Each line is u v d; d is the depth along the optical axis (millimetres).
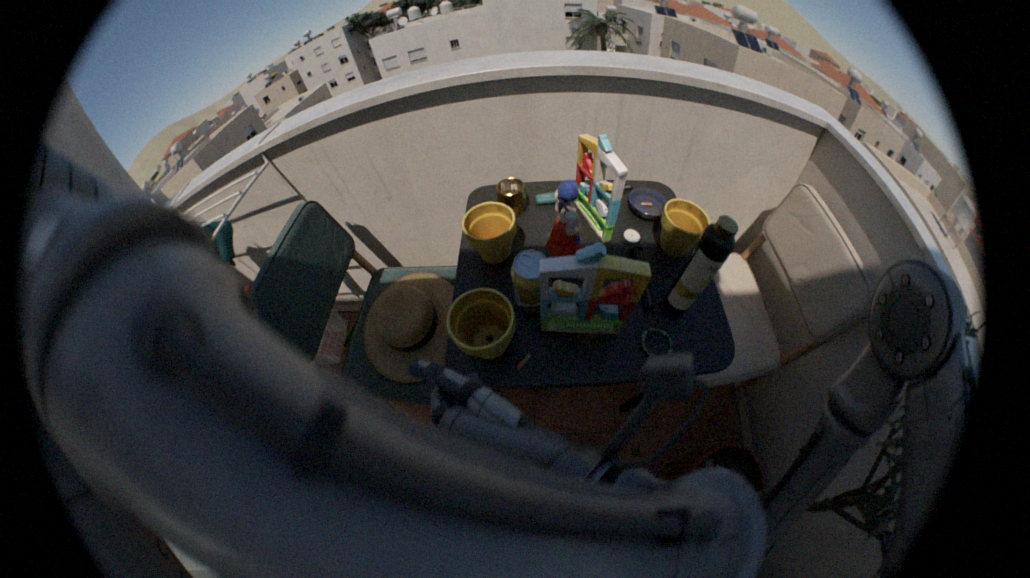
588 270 324
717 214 754
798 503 133
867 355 100
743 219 749
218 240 568
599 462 134
